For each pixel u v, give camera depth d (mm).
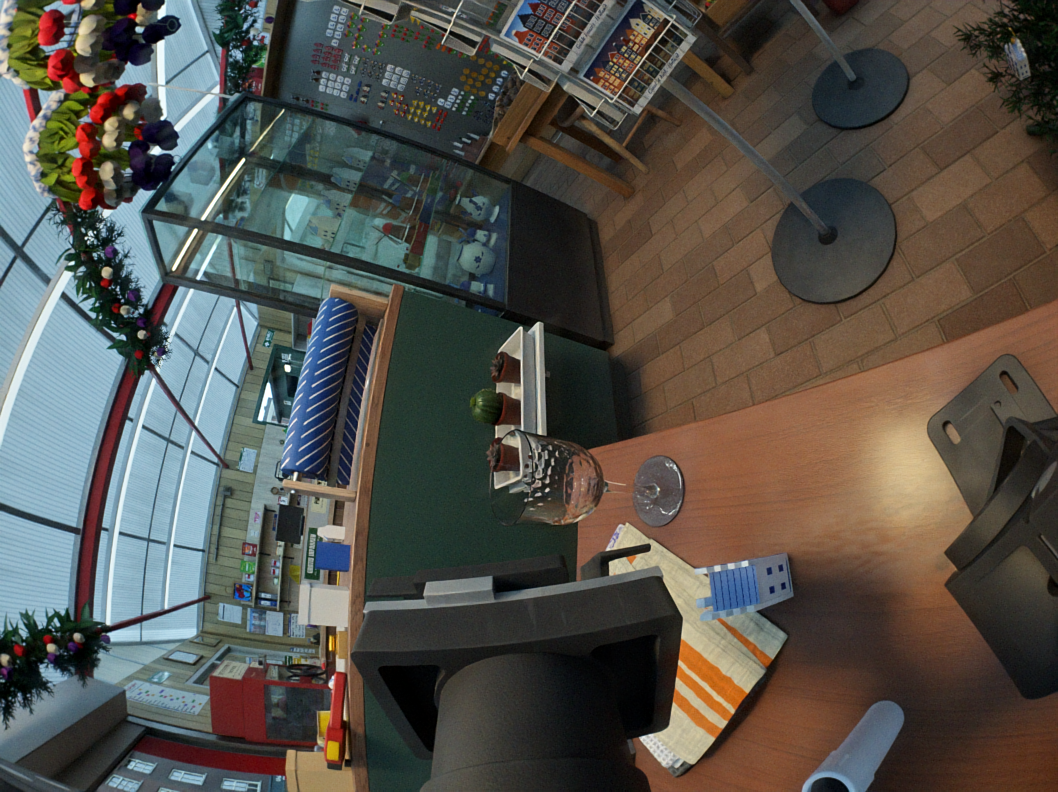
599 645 100
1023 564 54
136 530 2565
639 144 1728
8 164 542
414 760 646
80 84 357
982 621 65
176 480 3263
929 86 549
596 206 1981
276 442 4499
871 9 646
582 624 102
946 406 165
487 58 2198
